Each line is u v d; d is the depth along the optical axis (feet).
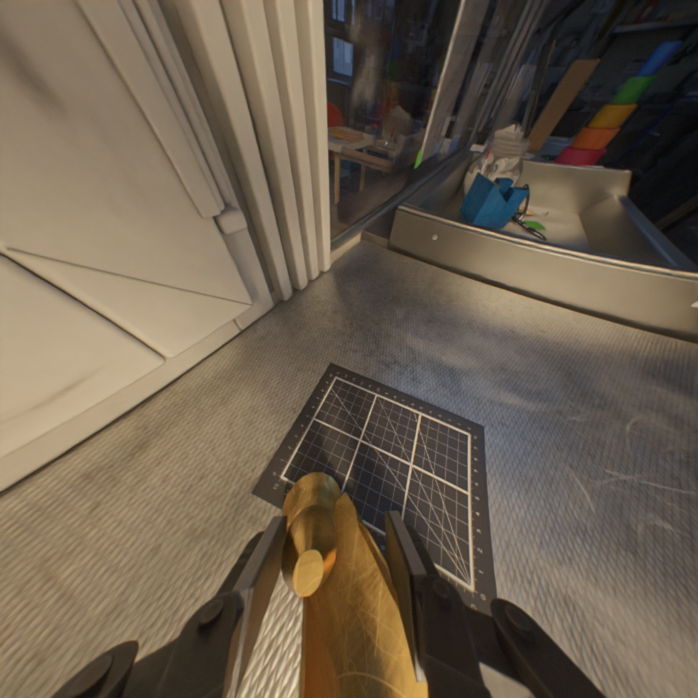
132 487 0.484
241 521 0.463
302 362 0.727
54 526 0.449
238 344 0.742
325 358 0.749
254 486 0.500
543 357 0.885
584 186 2.316
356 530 0.446
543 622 0.444
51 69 0.286
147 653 0.377
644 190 6.691
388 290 1.061
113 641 0.383
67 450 0.537
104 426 0.570
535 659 0.178
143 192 0.366
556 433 0.680
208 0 0.407
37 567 0.422
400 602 0.264
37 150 0.292
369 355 0.782
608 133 2.936
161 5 0.402
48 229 0.315
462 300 1.081
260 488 0.489
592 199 2.351
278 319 0.842
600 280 1.027
